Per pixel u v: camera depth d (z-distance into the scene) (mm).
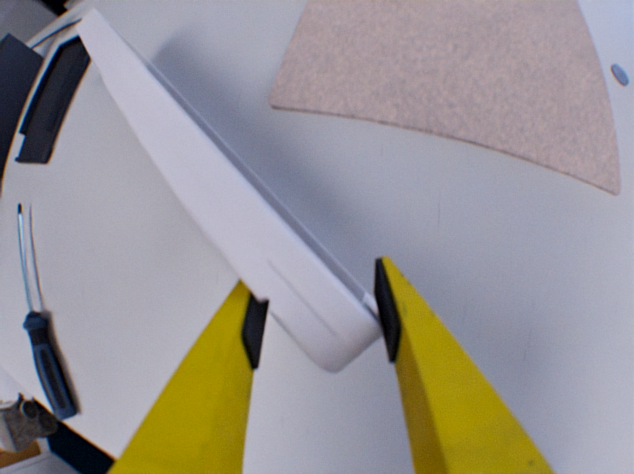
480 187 166
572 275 149
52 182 227
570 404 136
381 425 157
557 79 161
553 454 131
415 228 169
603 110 152
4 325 225
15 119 260
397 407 157
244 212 88
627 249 141
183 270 188
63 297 206
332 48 189
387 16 187
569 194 155
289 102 187
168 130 97
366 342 81
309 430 162
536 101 162
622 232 144
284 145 188
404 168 175
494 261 160
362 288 162
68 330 201
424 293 164
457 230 166
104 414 185
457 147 171
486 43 173
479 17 177
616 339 135
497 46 171
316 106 184
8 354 219
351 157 180
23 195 238
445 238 166
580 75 158
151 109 100
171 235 192
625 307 136
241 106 197
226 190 90
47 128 217
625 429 117
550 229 156
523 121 163
